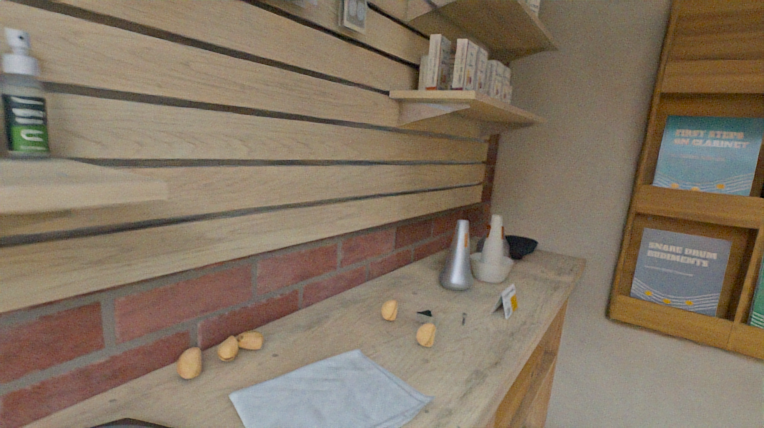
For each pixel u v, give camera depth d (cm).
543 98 149.2
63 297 43.7
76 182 26.7
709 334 121.1
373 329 72.2
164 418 46.4
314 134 71.1
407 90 93.8
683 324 124.4
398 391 54.5
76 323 47.2
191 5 49.4
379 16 80.2
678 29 124.1
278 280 73.1
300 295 79.2
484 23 104.3
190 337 60.4
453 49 109.5
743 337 116.7
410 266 110.5
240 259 65.3
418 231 116.3
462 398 54.5
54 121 40.3
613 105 137.1
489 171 158.2
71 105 41.2
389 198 95.8
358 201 85.6
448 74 94.4
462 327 75.9
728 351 127.9
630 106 134.4
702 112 123.3
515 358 66.1
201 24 50.9
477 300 89.9
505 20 100.5
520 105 154.1
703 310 125.4
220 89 54.6
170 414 47.1
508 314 82.3
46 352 45.2
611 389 148.5
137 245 49.2
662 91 120.1
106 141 44.4
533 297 94.6
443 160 116.7
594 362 150.6
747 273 114.3
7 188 23.2
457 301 88.4
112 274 47.4
